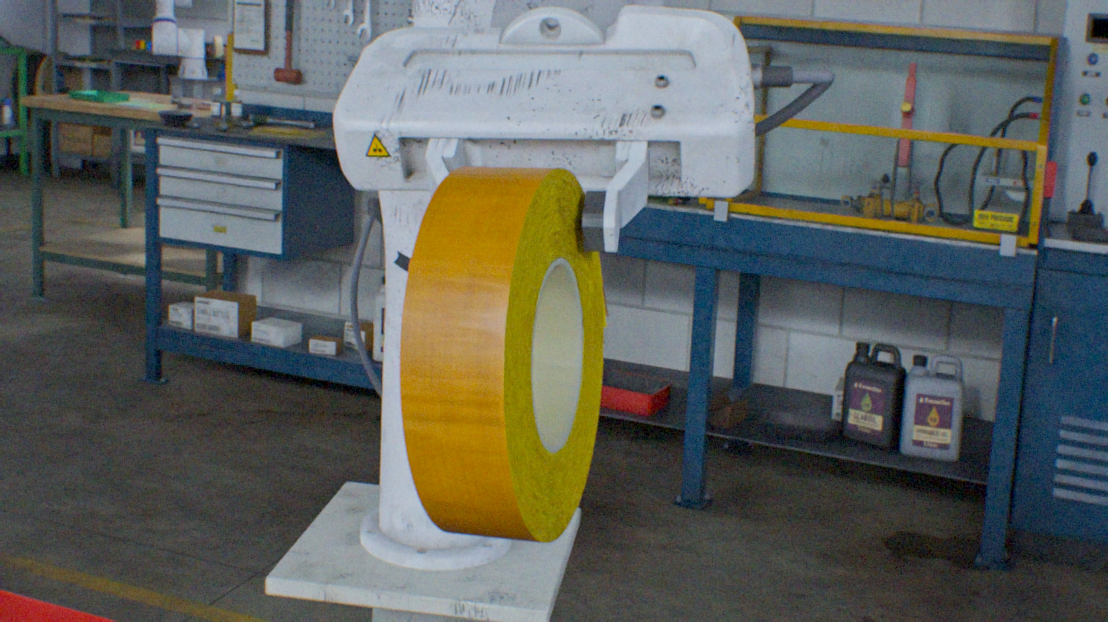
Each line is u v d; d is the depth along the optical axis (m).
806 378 5.321
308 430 5.212
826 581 4.148
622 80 0.648
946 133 4.198
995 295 4.231
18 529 4.122
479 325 0.533
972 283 4.251
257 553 4.068
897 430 4.608
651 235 4.588
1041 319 4.287
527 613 1.017
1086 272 4.239
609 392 4.818
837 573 4.213
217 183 5.424
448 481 0.552
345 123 0.645
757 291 5.207
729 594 4.008
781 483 4.985
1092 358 4.248
